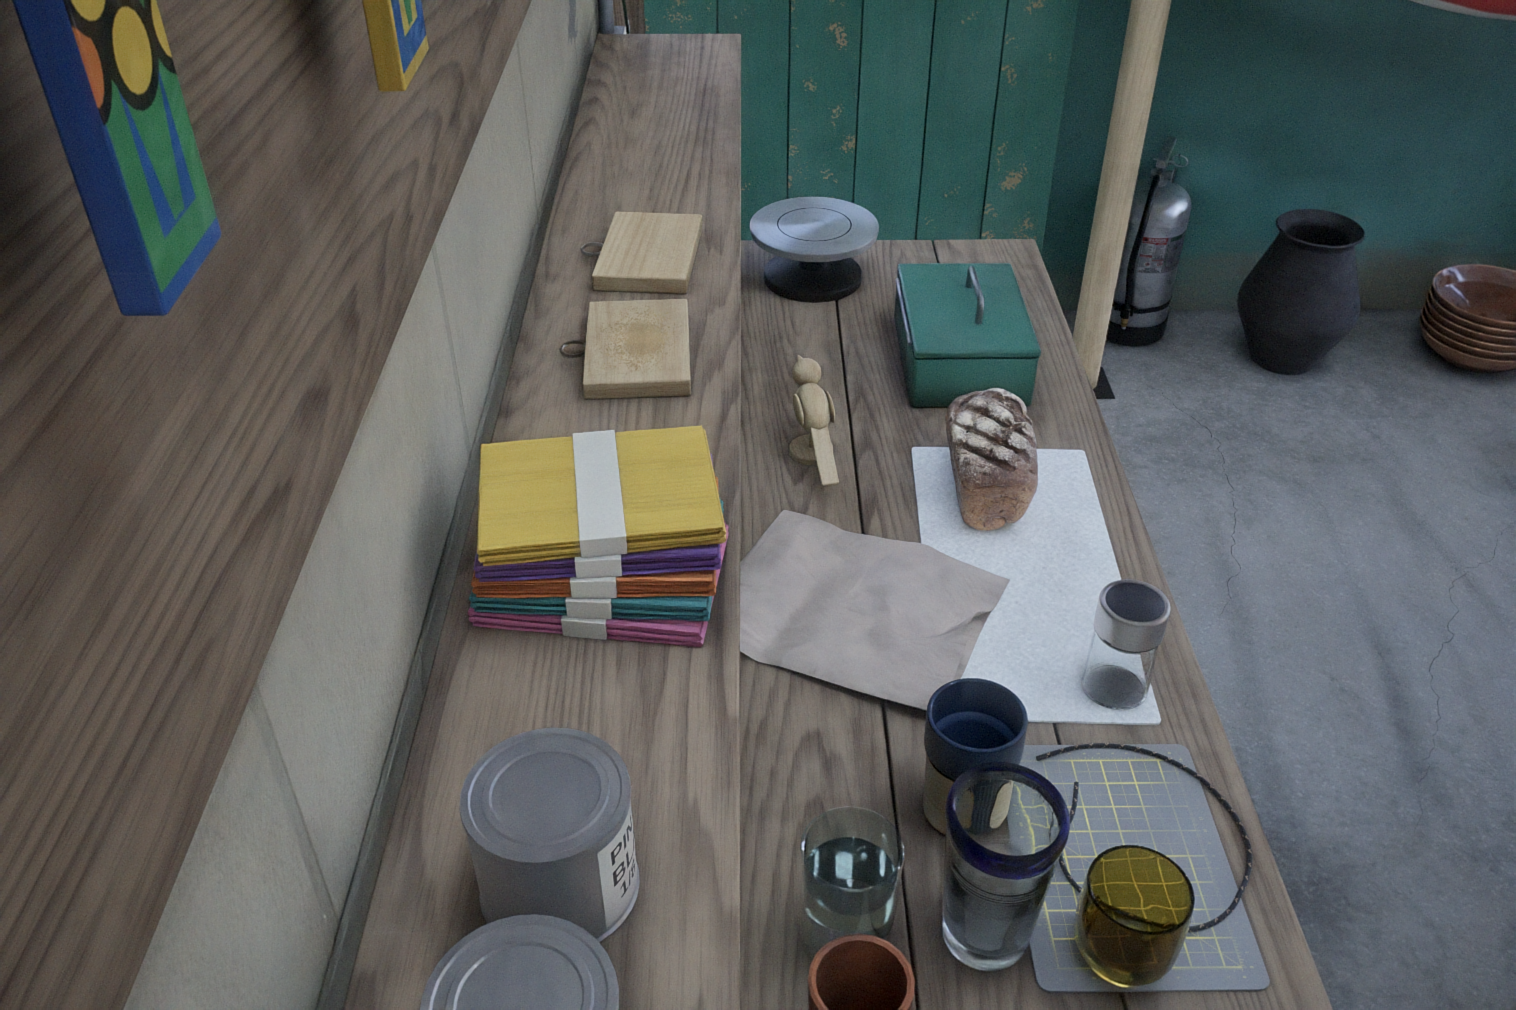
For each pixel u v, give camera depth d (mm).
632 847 643
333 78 575
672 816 705
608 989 541
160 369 404
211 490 442
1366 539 2756
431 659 837
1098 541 1381
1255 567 2685
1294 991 972
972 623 1280
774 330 1730
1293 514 2823
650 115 1486
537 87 1278
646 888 669
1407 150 3239
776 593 1301
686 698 774
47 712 338
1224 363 3306
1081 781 1126
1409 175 3281
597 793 624
